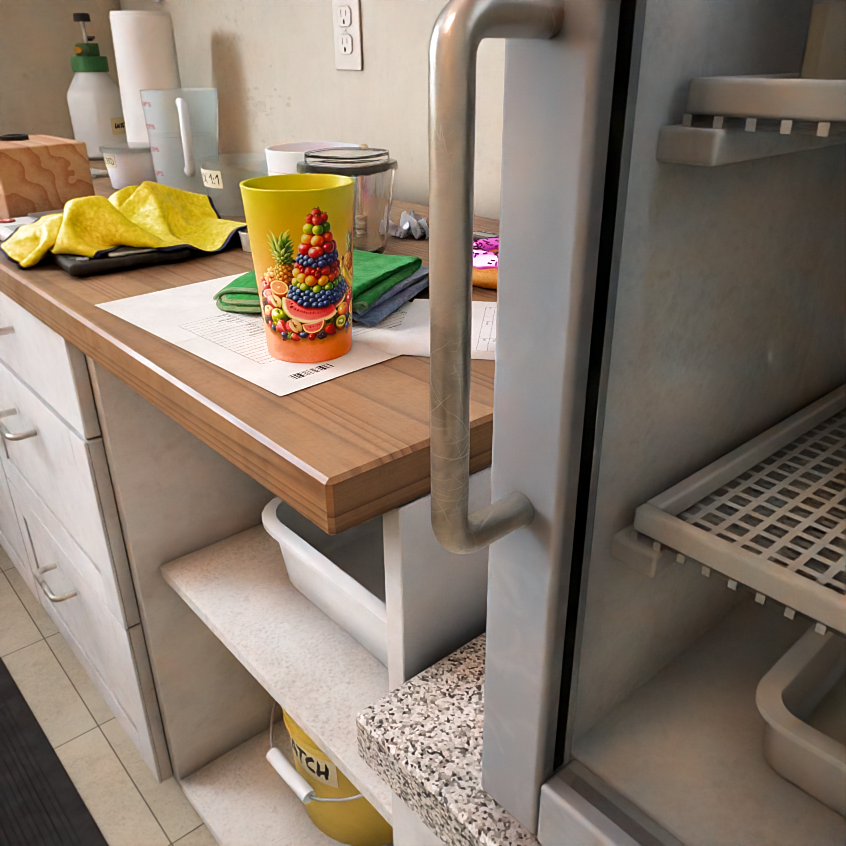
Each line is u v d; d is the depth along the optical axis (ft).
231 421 1.619
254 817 3.571
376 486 1.457
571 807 1.166
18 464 4.241
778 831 1.149
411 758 1.470
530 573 1.069
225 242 2.947
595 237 0.854
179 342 2.030
